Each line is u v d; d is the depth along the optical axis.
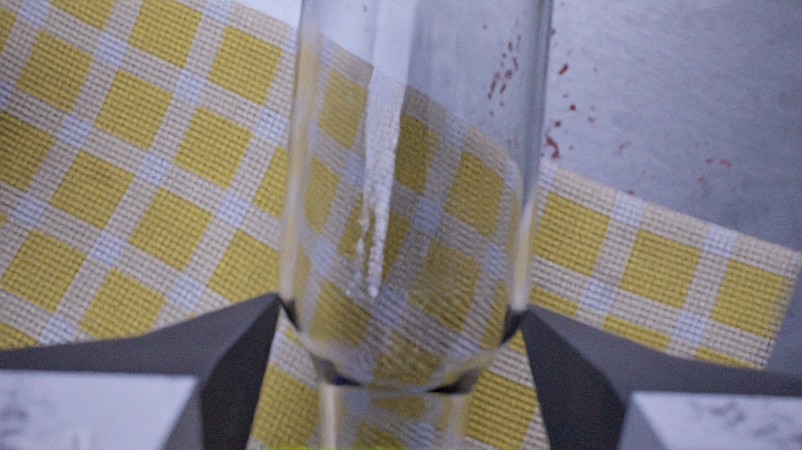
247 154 0.171
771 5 0.179
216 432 0.087
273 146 0.172
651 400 0.078
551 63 0.176
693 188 0.170
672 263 0.166
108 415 0.069
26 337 0.164
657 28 0.178
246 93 0.174
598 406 0.090
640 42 0.177
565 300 0.165
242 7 0.178
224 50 0.176
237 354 0.098
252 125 0.173
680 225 0.167
